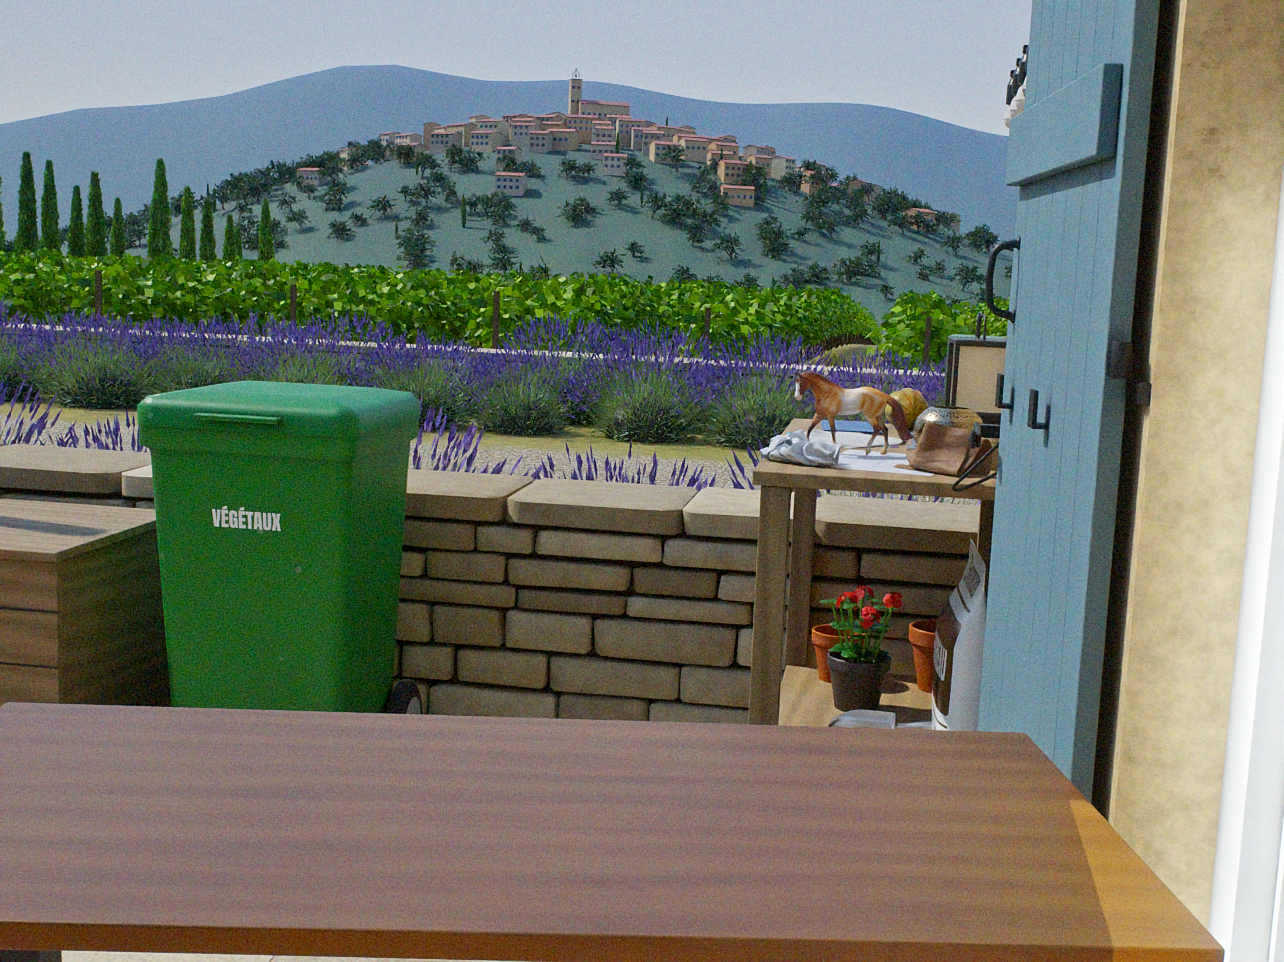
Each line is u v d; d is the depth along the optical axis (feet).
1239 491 5.505
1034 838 5.089
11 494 13.135
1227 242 5.401
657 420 34.353
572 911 4.365
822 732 6.151
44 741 5.635
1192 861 5.704
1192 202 5.402
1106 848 5.027
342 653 10.836
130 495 12.921
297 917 4.249
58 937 4.163
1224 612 5.568
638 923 4.305
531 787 5.369
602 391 35.256
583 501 12.410
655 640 12.373
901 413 9.657
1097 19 6.127
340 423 10.373
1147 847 5.723
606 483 13.467
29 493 13.200
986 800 5.437
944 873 4.759
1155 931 4.400
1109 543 5.765
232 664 10.923
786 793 5.420
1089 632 5.816
